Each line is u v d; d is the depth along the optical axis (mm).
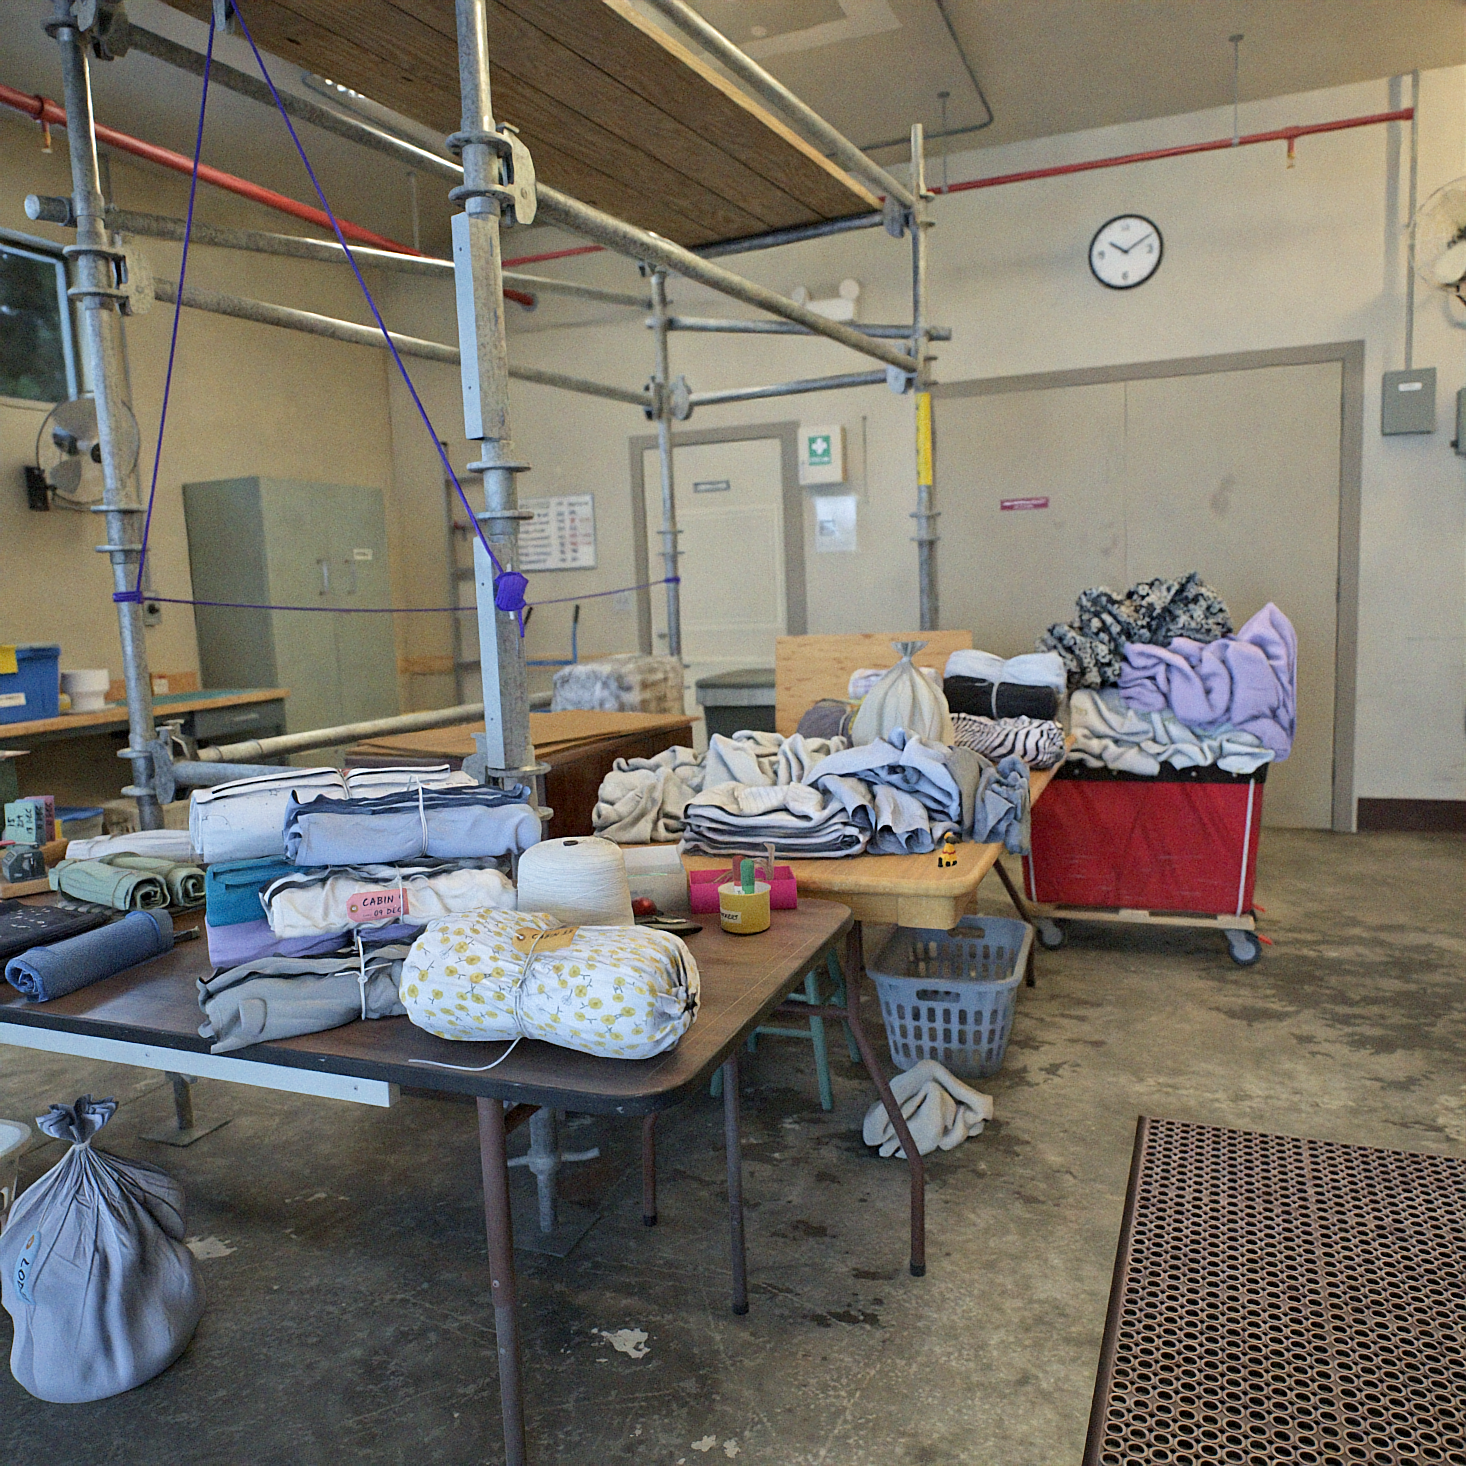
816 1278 2085
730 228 4289
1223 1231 2158
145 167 5316
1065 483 5600
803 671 4315
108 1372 1833
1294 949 3747
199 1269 2191
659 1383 1825
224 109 4735
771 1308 2004
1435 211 4894
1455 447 4936
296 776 1704
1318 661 5290
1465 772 5136
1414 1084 2746
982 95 4883
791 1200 2354
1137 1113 2665
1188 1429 1670
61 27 2435
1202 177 5208
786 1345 1904
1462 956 3609
